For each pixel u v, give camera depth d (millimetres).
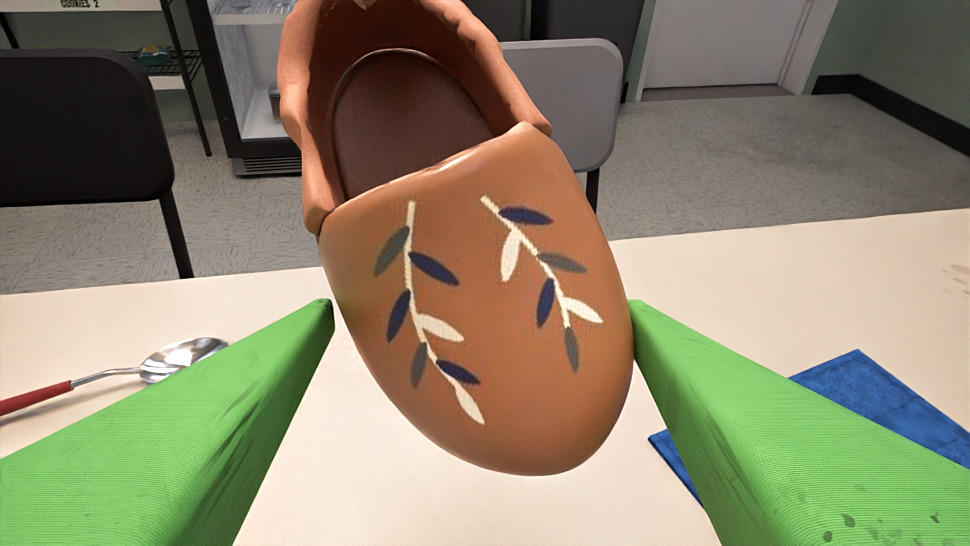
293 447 348
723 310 465
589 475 341
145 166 772
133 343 411
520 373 110
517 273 108
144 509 64
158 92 2355
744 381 95
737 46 2927
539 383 110
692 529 317
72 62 697
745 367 100
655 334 115
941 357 433
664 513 324
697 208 2046
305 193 113
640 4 2197
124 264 1665
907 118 2742
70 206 1894
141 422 81
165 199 808
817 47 2849
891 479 70
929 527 62
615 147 2414
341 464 341
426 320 109
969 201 2167
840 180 2260
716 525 82
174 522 66
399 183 101
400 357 114
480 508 322
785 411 85
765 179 2241
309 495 324
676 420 99
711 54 2925
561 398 111
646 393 393
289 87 118
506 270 107
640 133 2537
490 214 105
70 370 389
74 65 699
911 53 2696
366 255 108
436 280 106
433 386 113
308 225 116
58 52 692
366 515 316
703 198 2104
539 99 834
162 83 2008
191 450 75
